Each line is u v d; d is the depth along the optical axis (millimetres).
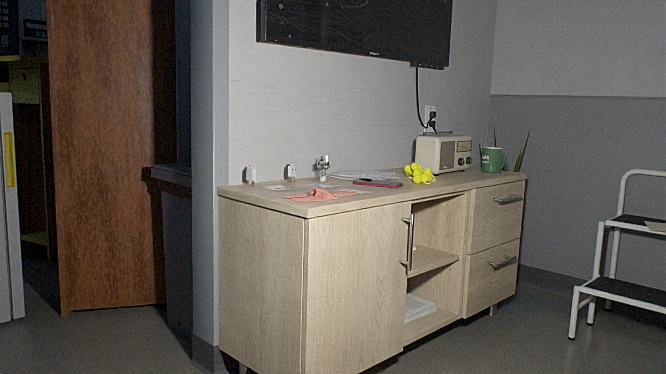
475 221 1855
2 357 1691
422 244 1982
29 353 1724
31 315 2022
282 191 1490
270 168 1672
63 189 1944
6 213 1881
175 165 1892
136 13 1925
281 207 1329
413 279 2026
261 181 1653
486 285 1982
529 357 1815
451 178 1877
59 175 1932
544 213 2462
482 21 2465
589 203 2314
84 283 2018
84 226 1986
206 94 1509
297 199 1363
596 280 1980
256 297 1451
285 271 1350
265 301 1423
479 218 1873
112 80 1936
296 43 1584
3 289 1901
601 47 2224
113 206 2007
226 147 1541
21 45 3783
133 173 2010
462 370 1711
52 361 1678
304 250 1293
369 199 1418
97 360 1696
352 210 1391
